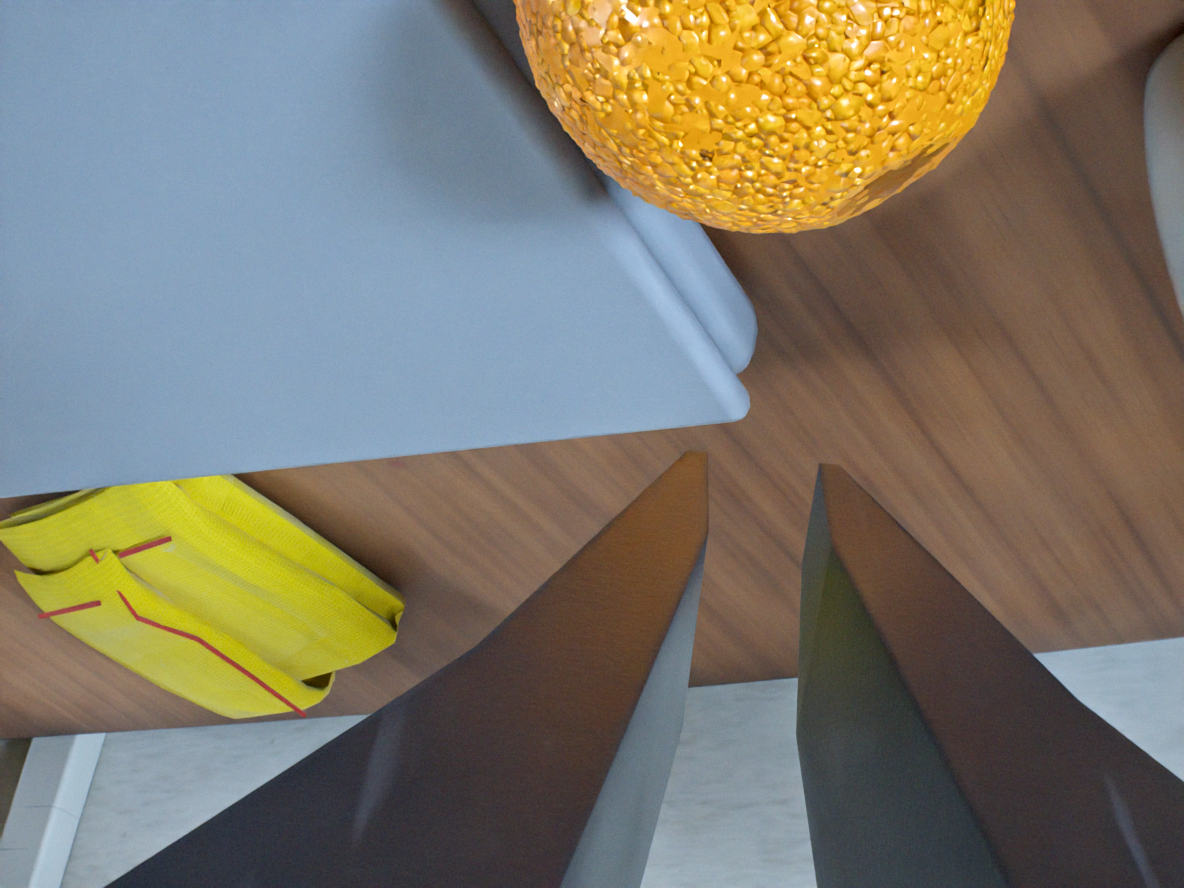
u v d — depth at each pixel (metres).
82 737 0.542
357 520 0.405
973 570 0.378
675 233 0.290
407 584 0.424
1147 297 0.301
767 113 0.203
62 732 0.539
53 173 0.284
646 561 0.131
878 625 0.124
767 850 0.424
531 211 0.273
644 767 0.124
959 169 0.285
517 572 0.411
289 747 0.513
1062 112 0.271
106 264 0.301
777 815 0.427
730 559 0.391
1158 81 0.253
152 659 0.430
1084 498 0.350
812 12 0.198
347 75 0.256
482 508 0.391
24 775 0.543
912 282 0.309
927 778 0.112
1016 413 0.333
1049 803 0.104
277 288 0.299
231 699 0.436
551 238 0.277
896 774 0.118
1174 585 0.369
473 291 0.291
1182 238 0.239
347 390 0.319
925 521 0.366
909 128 0.208
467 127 0.260
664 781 0.142
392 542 0.410
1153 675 0.399
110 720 0.524
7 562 0.453
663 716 0.130
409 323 0.300
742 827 0.430
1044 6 0.255
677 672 0.134
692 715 0.453
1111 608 0.381
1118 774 0.108
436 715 0.108
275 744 0.516
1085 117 0.271
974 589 0.384
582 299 0.287
